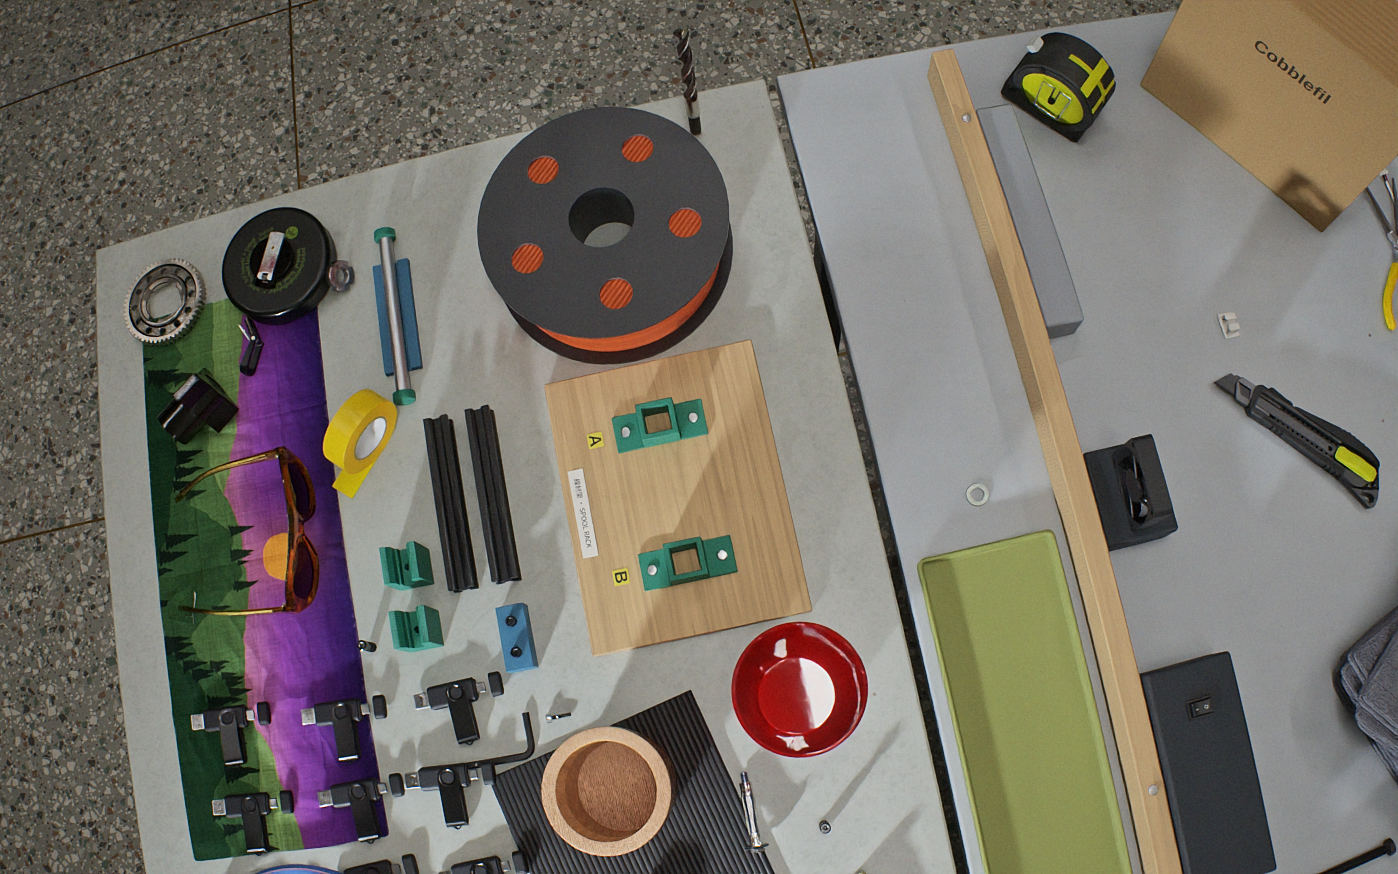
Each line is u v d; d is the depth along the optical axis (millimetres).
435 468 896
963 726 830
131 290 973
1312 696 812
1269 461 861
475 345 940
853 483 886
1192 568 846
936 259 926
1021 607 848
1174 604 840
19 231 1920
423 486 914
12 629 1728
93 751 1665
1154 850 759
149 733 880
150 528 925
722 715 850
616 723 851
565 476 897
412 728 866
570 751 755
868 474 1677
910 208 939
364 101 1912
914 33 1857
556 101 1877
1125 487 829
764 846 807
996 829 808
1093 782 810
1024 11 1853
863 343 913
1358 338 879
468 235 966
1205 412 875
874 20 1869
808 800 829
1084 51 874
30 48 2032
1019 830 807
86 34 2023
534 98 1882
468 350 940
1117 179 931
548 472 908
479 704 867
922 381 901
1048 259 880
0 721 1689
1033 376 859
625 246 879
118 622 907
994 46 972
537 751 854
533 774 846
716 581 867
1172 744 768
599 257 879
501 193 900
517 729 860
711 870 818
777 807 830
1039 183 898
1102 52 963
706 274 868
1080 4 1849
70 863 1621
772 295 929
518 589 887
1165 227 917
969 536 868
